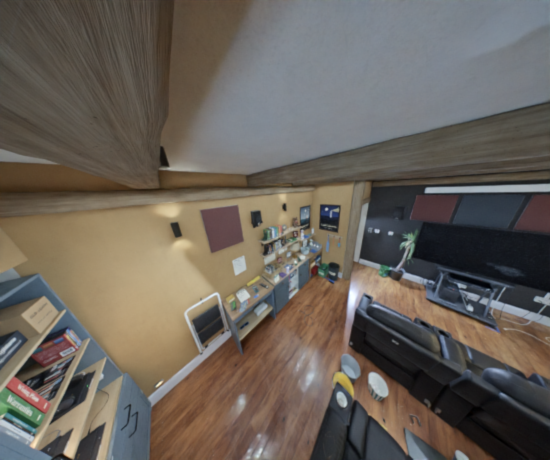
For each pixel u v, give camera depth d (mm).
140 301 1236
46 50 61
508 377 909
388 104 384
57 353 866
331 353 1838
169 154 742
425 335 1176
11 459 486
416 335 1195
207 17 173
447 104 400
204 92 301
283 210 2569
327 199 3067
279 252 2706
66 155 197
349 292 2873
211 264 1685
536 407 809
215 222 1583
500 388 912
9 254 728
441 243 2367
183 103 334
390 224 3159
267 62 238
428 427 1246
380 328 1347
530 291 2074
